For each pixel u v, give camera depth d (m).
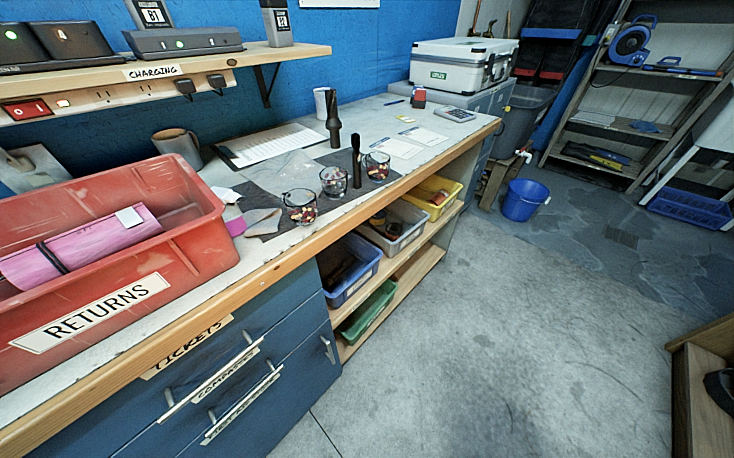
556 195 2.129
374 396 1.028
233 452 0.640
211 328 0.390
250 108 0.821
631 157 2.294
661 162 2.081
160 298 0.335
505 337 1.211
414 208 1.035
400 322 1.272
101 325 0.298
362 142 0.777
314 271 0.527
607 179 2.318
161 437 0.421
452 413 0.984
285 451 0.901
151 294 0.322
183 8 0.602
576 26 1.700
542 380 1.070
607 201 2.059
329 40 0.912
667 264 1.548
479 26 1.619
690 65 1.833
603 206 2.007
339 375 1.071
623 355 1.145
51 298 0.250
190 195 0.510
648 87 2.021
